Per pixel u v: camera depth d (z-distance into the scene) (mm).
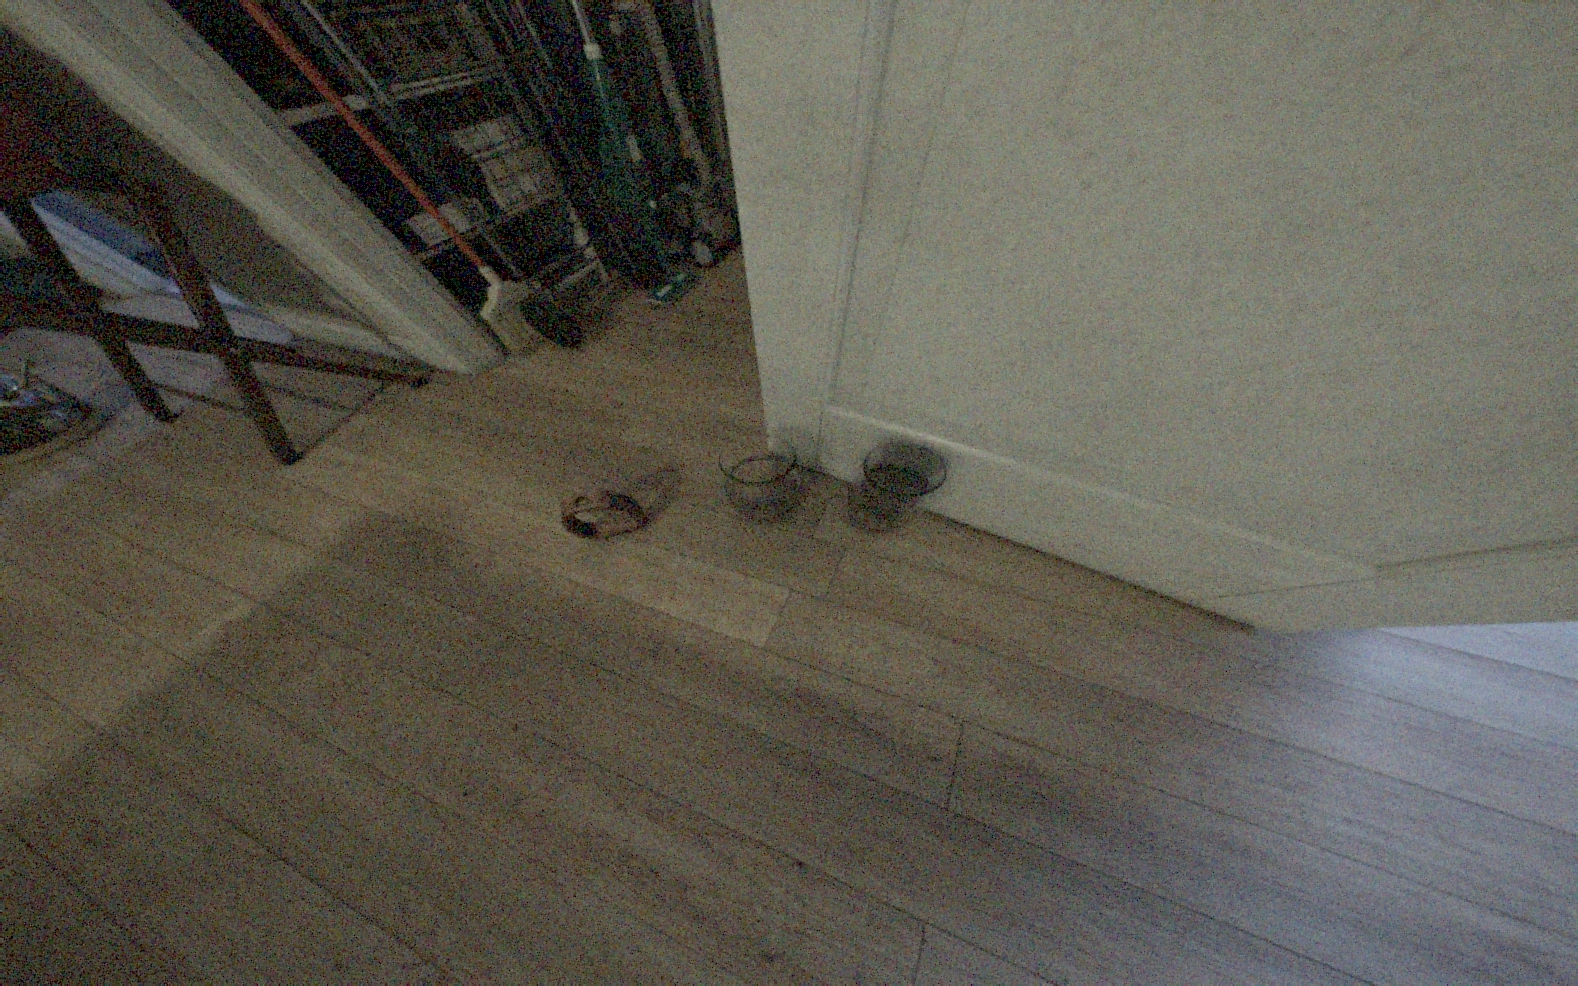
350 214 699
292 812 498
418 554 715
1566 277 192
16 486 865
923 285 344
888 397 494
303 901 448
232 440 921
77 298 810
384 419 942
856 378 496
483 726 546
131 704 583
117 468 883
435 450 872
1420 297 219
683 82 946
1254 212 219
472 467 837
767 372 561
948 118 242
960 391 431
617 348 1077
